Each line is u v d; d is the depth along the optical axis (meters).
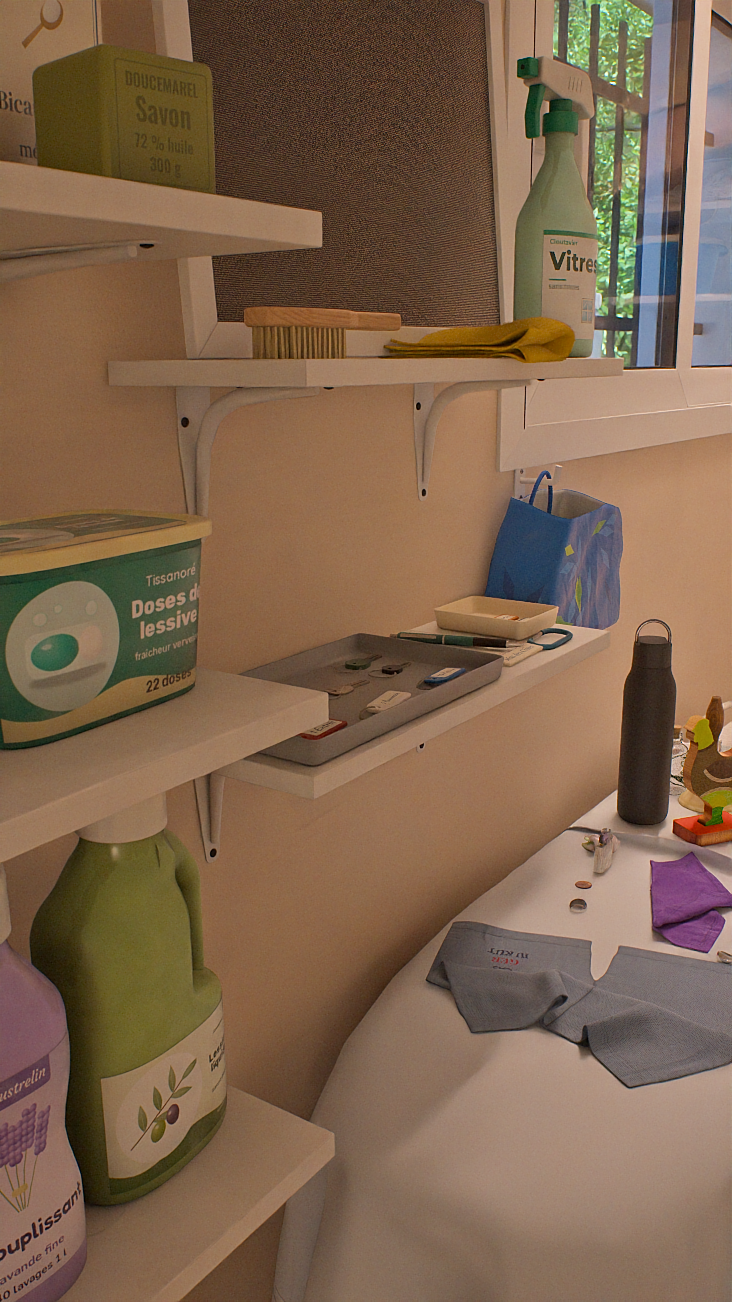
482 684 1.003
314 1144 0.770
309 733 0.859
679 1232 0.840
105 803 0.556
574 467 1.520
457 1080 0.998
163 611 0.662
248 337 0.852
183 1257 0.671
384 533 1.162
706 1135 0.903
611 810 1.592
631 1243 0.820
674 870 1.382
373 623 1.169
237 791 1.024
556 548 1.291
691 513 1.939
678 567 1.922
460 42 1.149
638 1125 0.923
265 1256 1.171
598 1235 0.817
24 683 0.588
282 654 1.050
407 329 1.027
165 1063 0.710
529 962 1.191
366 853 1.222
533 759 1.544
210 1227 0.695
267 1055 1.122
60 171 0.480
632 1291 0.821
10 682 0.584
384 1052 1.032
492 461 1.330
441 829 1.355
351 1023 1.247
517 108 1.251
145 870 0.689
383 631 1.187
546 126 1.060
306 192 0.984
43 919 0.680
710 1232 0.856
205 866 1.002
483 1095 0.977
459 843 1.398
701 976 1.160
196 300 0.804
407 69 1.081
